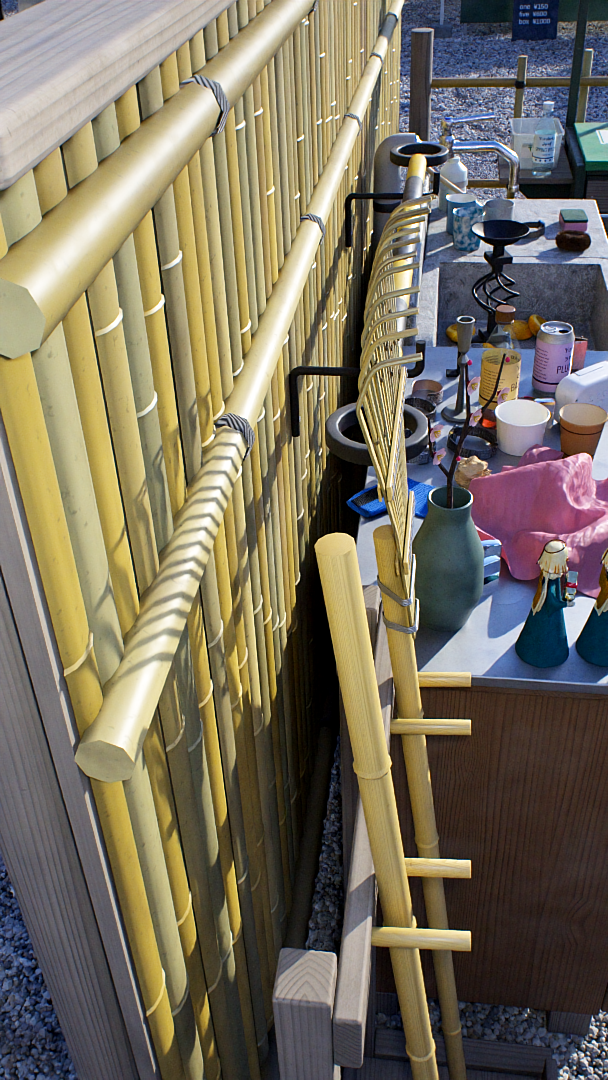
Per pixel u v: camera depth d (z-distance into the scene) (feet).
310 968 2.492
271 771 4.272
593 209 9.263
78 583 1.834
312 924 6.289
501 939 5.220
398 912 2.799
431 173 8.905
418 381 6.029
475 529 4.072
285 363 4.133
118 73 1.541
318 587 5.646
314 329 4.917
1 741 1.986
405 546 2.937
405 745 3.552
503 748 4.382
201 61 2.501
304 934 5.063
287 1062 2.600
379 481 2.497
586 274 8.228
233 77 2.514
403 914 2.809
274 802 4.397
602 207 10.044
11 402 1.524
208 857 3.124
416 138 6.894
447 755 4.455
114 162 1.797
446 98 23.938
